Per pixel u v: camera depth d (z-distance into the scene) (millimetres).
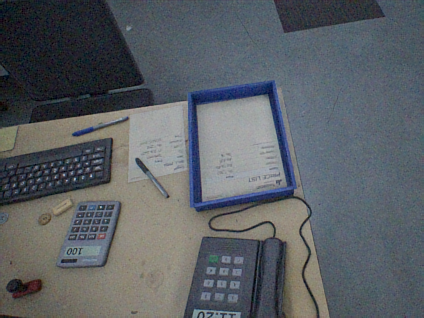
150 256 767
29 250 771
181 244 782
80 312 705
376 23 2328
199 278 708
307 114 1905
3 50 1146
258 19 2335
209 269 716
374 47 2201
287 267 758
